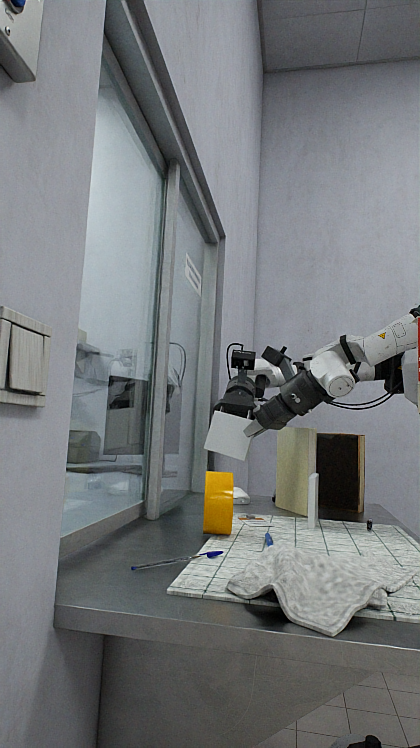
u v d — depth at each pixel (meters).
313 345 2.590
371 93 2.721
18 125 0.414
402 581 0.611
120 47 0.770
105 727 0.613
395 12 2.411
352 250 2.620
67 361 0.513
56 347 0.489
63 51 0.487
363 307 2.568
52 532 0.490
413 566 0.702
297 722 1.796
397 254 2.573
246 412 1.289
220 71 1.400
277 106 2.816
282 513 1.139
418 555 0.771
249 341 2.448
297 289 2.647
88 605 0.500
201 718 0.593
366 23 2.483
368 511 1.236
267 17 2.475
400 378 1.490
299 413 1.083
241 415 1.293
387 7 2.385
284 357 1.131
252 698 0.586
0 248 0.393
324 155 2.722
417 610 0.521
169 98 0.934
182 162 1.093
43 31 0.449
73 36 0.507
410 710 1.912
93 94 0.559
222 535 0.847
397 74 2.708
